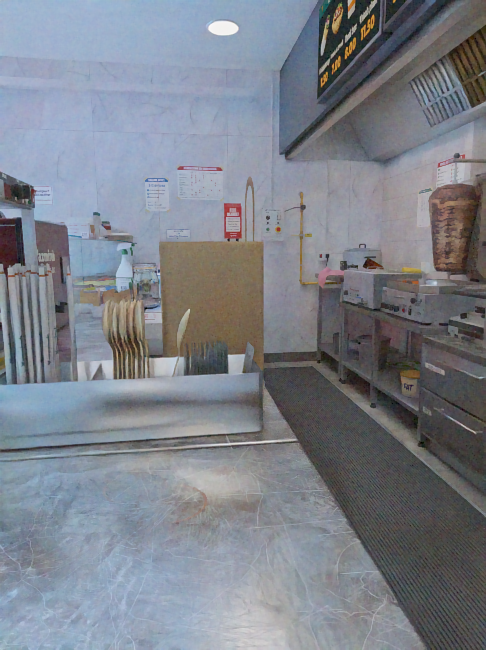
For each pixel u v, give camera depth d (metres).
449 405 2.326
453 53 2.833
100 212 4.293
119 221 4.327
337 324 4.774
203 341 0.738
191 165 4.338
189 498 0.433
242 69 4.271
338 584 0.322
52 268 1.307
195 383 0.564
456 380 2.260
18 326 0.528
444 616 1.467
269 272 4.594
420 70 3.166
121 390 0.550
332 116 3.071
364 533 1.883
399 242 4.305
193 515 0.405
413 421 3.098
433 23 1.861
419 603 1.517
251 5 3.175
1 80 3.947
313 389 3.814
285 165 4.456
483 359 2.049
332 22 2.685
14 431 0.538
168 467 0.495
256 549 0.360
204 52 3.910
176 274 0.715
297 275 4.638
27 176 4.164
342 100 2.881
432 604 1.513
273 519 0.399
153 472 0.484
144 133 4.241
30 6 3.195
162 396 0.560
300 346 4.756
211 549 0.360
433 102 3.185
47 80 3.993
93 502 0.428
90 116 4.158
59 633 0.284
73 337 0.568
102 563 0.345
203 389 0.567
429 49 3.018
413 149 4.014
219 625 0.288
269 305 4.645
